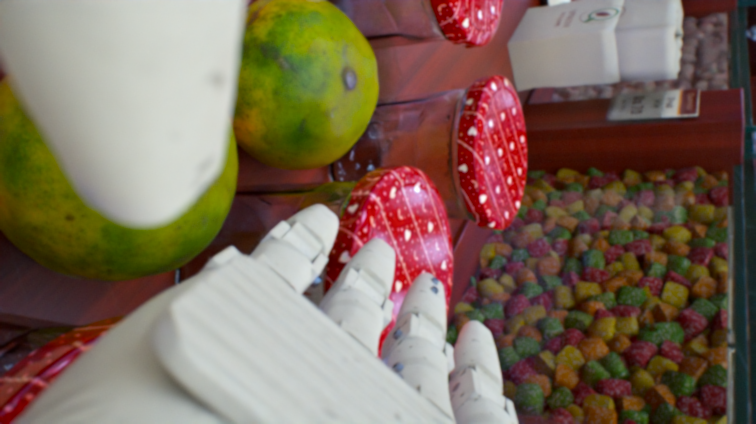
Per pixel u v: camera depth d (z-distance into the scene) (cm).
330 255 19.2
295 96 23.1
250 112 23.5
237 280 5.7
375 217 19.8
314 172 33.0
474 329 17.2
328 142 25.0
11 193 15.3
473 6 27.4
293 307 6.3
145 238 16.7
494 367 15.6
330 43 23.8
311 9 24.3
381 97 39.2
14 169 15.2
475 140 28.0
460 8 25.9
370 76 25.7
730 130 52.9
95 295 21.5
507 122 31.7
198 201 17.7
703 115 54.3
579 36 58.0
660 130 55.8
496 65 59.0
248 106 23.4
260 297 5.8
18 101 15.5
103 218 15.9
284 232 12.9
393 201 20.9
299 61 23.1
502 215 31.2
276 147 24.5
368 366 6.6
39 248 16.2
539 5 72.5
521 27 64.3
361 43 25.3
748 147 56.6
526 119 64.2
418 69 44.0
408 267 22.0
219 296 5.1
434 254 24.0
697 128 54.1
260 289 6.1
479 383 14.0
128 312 22.7
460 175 28.6
